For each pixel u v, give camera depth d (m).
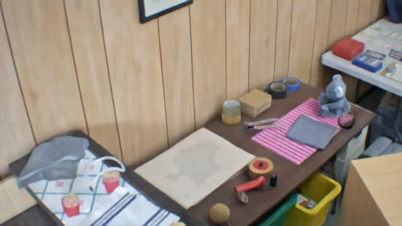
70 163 1.592
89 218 1.390
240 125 2.344
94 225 1.366
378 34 3.233
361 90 3.772
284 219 2.391
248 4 2.257
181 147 2.181
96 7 1.641
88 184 1.509
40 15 1.489
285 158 2.118
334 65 2.890
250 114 2.399
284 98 2.542
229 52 2.301
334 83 2.311
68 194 1.387
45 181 1.536
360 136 2.855
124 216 1.397
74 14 1.586
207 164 2.079
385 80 2.682
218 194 1.938
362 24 3.301
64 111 1.724
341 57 2.925
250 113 2.395
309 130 2.256
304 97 2.545
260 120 2.375
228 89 2.417
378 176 1.682
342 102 2.338
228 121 2.341
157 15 1.842
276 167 2.069
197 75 2.197
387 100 3.338
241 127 2.330
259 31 2.411
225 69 2.332
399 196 1.586
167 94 2.101
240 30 2.294
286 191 1.938
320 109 2.351
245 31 2.326
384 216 1.511
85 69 1.719
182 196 1.909
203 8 2.044
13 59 1.483
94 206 1.435
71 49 1.640
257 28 2.388
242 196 1.869
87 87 1.760
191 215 1.390
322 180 2.652
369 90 3.886
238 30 2.283
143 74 1.946
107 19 1.699
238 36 2.302
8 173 1.638
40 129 1.673
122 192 1.481
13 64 1.488
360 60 2.809
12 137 1.595
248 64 2.456
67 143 1.698
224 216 1.764
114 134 1.962
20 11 1.429
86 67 1.719
